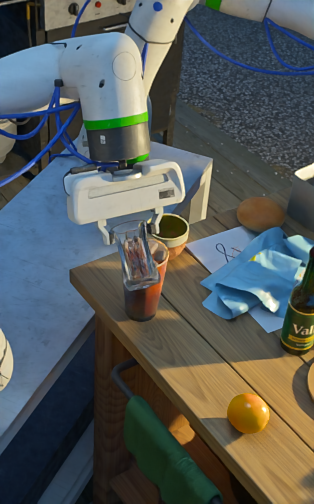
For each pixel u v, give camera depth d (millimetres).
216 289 1516
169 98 3392
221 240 1691
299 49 4410
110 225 1962
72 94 1288
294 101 3948
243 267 1551
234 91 4015
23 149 3546
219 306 1528
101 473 1987
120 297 1547
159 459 1408
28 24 2854
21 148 3552
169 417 2040
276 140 3657
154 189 1294
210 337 1469
